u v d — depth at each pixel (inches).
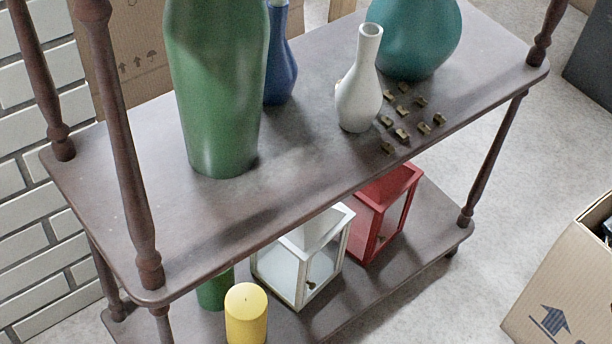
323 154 31.62
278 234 28.58
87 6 15.59
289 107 33.52
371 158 31.71
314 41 37.14
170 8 23.41
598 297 39.84
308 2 75.16
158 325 29.09
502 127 41.71
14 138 33.62
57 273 43.49
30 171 35.80
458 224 50.03
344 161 31.44
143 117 32.23
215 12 22.69
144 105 32.77
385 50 33.30
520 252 54.83
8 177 35.05
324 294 45.39
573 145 63.63
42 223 39.34
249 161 29.99
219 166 29.15
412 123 33.50
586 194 59.64
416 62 33.21
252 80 25.60
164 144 31.20
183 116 27.38
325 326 43.82
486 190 58.95
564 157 62.47
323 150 31.79
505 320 49.03
